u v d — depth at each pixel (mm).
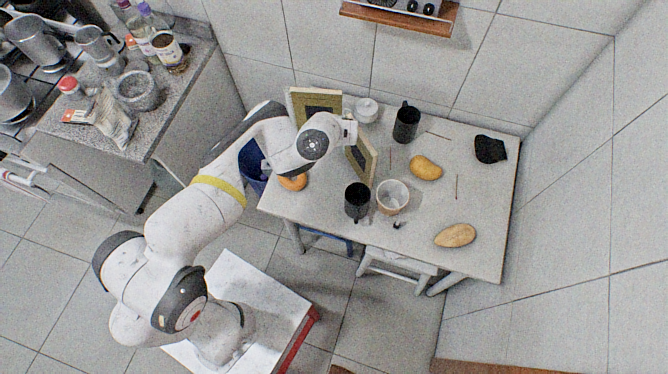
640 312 556
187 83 1287
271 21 1206
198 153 1481
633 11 817
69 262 1933
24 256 1956
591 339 649
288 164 823
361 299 1805
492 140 1254
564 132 1003
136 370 1707
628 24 833
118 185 1761
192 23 1312
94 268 631
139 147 1184
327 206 1215
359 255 1896
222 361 1135
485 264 1118
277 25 1213
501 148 1252
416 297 1799
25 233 2012
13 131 1294
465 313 1410
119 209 1866
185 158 1400
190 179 1478
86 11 1498
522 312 940
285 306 1255
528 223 1065
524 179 1200
